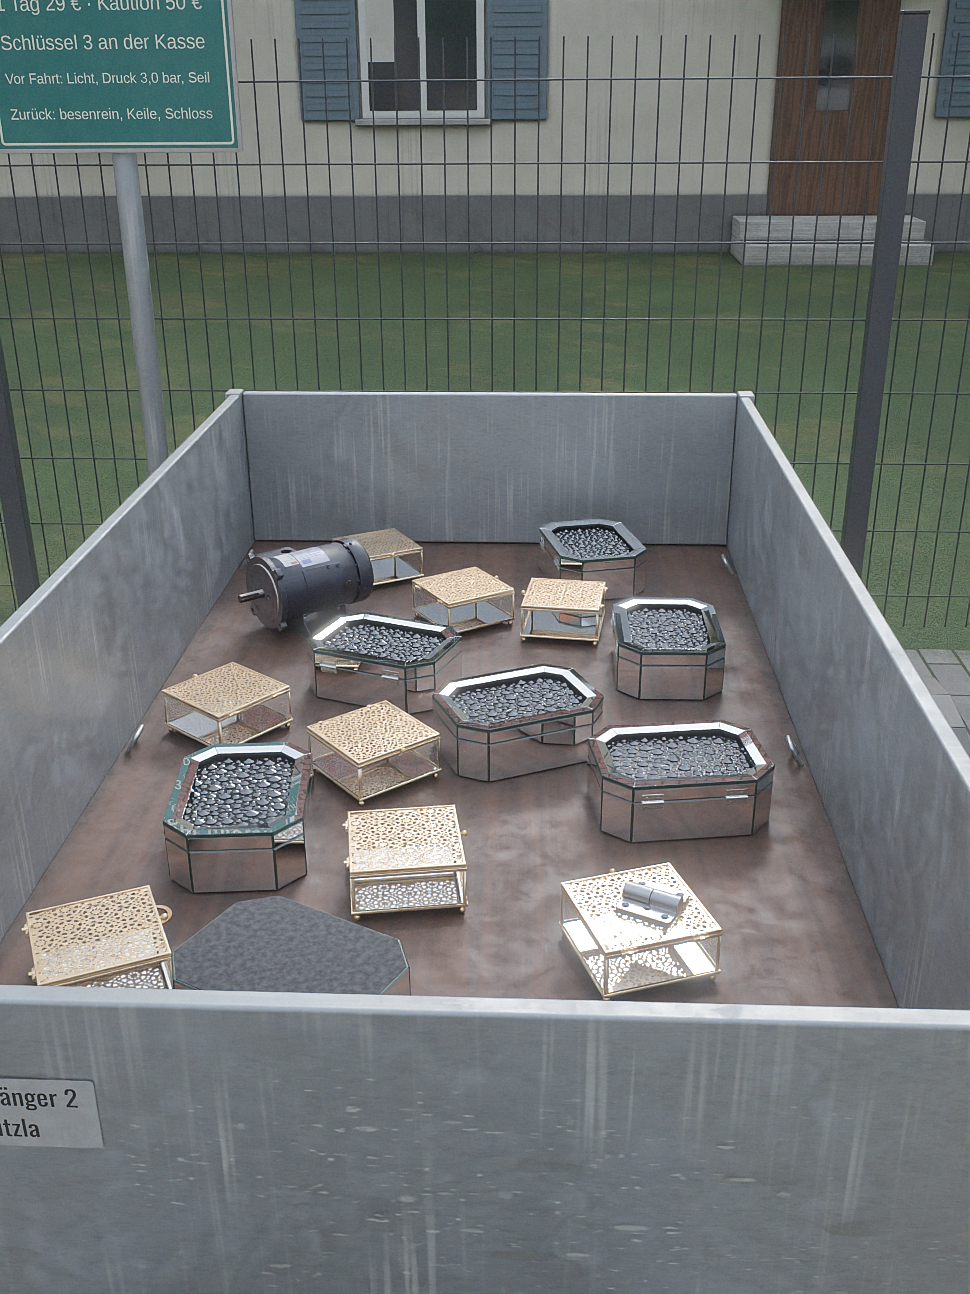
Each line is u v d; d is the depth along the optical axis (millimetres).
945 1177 1015
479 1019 974
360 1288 1096
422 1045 987
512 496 2942
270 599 2452
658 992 1530
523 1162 1030
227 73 3002
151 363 3306
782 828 1860
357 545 2544
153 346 3296
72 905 1568
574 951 1603
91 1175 1058
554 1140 1019
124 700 2101
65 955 1479
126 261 3205
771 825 1867
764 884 1732
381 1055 992
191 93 3023
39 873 1753
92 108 3047
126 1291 1112
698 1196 1035
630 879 1611
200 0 2942
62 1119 1033
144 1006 985
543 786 1974
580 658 2404
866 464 3489
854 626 1746
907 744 1485
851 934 1630
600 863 1780
